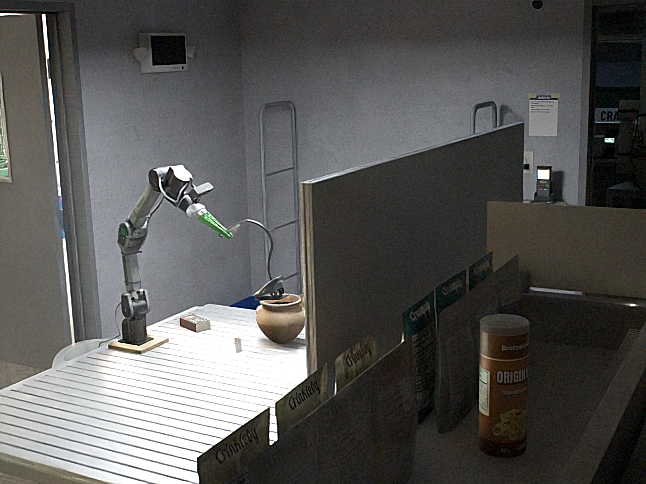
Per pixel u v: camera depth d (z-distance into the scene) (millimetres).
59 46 4179
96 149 4346
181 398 2678
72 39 4142
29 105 4274
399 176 2064
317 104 5226
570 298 1921
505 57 4656
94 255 4388
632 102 6534
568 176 4628
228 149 5360
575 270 1919
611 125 7529
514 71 4649
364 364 1341
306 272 1758
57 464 2267
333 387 1859
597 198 7163
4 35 4258
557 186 4666
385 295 2049
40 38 4182
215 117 5214
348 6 5009
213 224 2832
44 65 4217
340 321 1863
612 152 7259
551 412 1580
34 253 4460
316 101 5225
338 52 5095
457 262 2446
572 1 4442
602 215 1869
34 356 4613
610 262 1881
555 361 1831
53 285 4443
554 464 1278
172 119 4857
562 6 4470
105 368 2951
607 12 7338
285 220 5491
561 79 4545
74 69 4169
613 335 1909
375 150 5112
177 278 5007
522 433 1414
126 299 3100
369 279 1968
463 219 2460
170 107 4833
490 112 4753
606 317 1908
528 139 4687
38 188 4357
